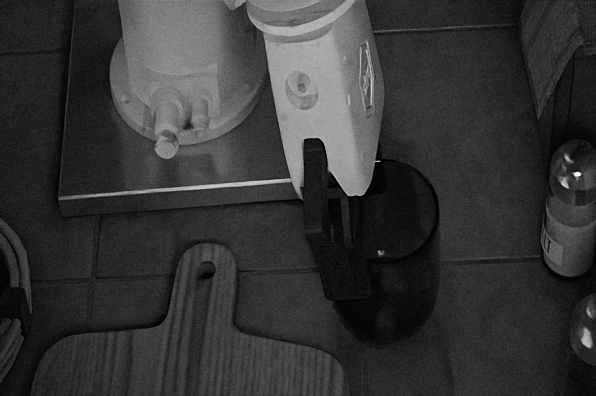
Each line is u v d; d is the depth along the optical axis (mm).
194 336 1020
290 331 1041
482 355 1022
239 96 1133
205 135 1091
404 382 1012
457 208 1098
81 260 1088
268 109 1138
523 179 1110
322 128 897
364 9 946
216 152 1116
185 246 1090
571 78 1048
